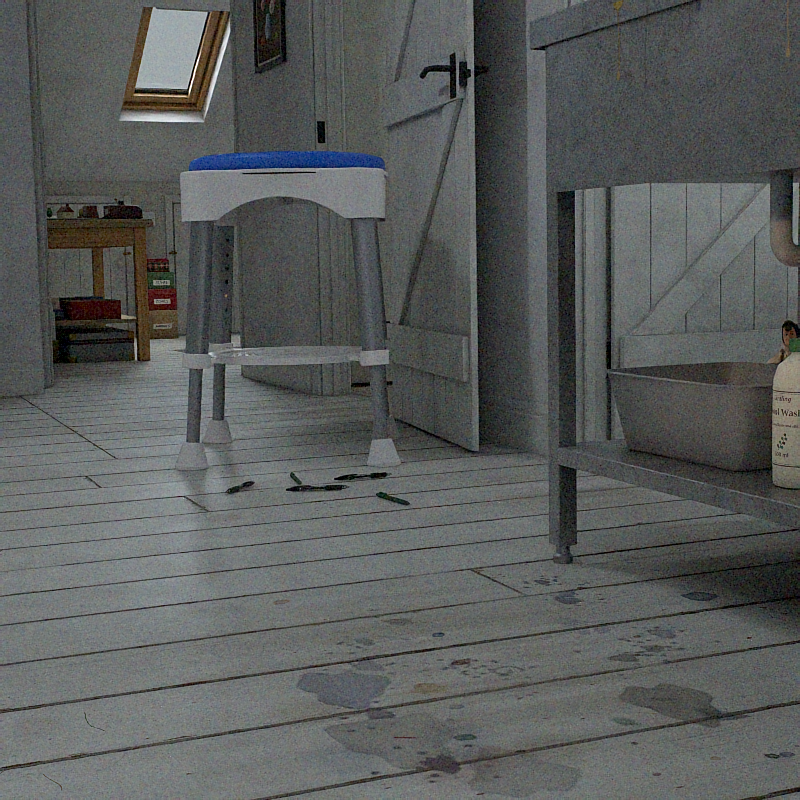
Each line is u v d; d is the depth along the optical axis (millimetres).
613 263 3380
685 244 3454
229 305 3818
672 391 2049
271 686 1666
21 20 5255
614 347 3399
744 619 1926
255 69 5571
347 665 1745
